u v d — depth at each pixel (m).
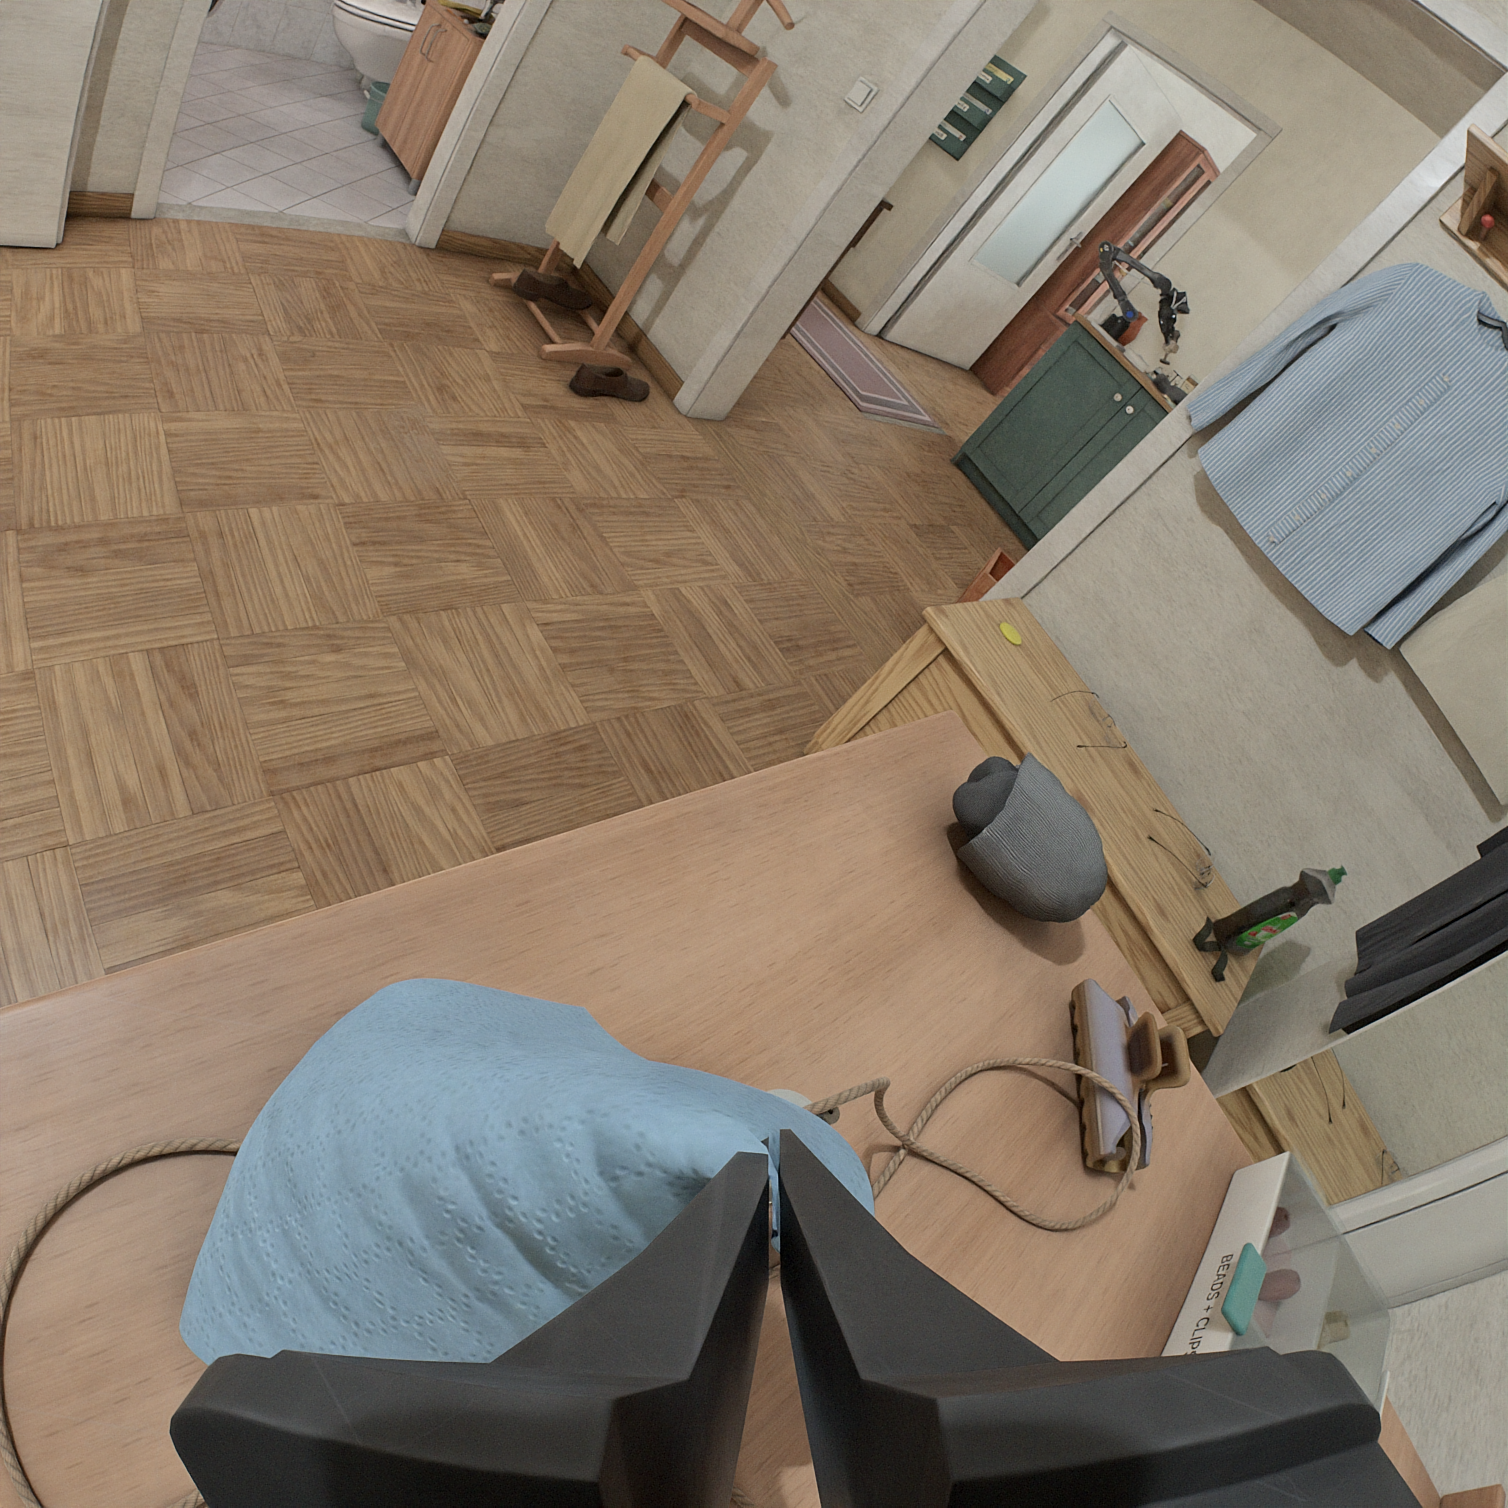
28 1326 0.121
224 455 1.384
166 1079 0.175
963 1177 0.297
